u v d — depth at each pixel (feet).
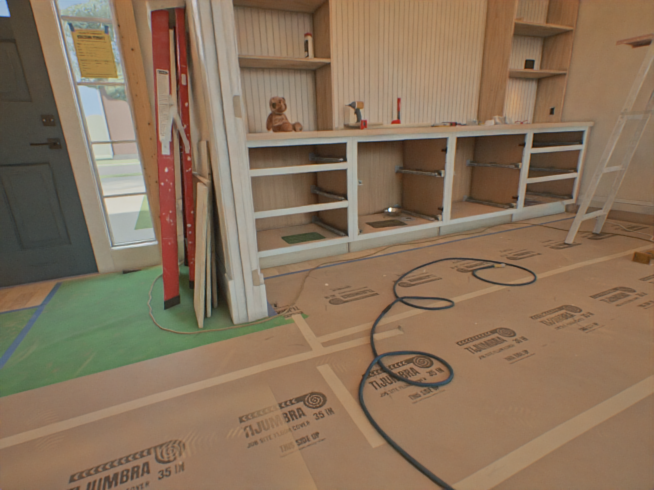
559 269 7.259
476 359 4.499
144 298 6.779
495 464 3.065
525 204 11.371
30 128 7.073
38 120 7.091
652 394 3.779
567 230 9.954
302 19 8.634
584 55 11.042
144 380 4.389
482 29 10.872
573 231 8.626
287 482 2.990
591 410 3.602
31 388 4.336
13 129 6.970
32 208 7.438
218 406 3.896
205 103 4.868
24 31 6.661
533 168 12.741
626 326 5.084
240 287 5.513
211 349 4.989
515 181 10.756
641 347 4.587
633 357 4.397
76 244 7.935
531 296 6.137
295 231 9.323
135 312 6.209
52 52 6.863
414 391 3.986
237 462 3.200
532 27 10.696
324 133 7.487
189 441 3.452
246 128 8.770
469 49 10.870
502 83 10.674
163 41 5.409
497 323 5.322
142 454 3.330
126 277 7.932
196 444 3.413
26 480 3.119
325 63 8.366
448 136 8.966
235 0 7.662
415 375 4.252
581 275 6.915
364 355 4.689
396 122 9.291
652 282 6.464
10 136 6.979
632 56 9.966
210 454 3.296
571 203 12.026
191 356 4.845
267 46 8.474
